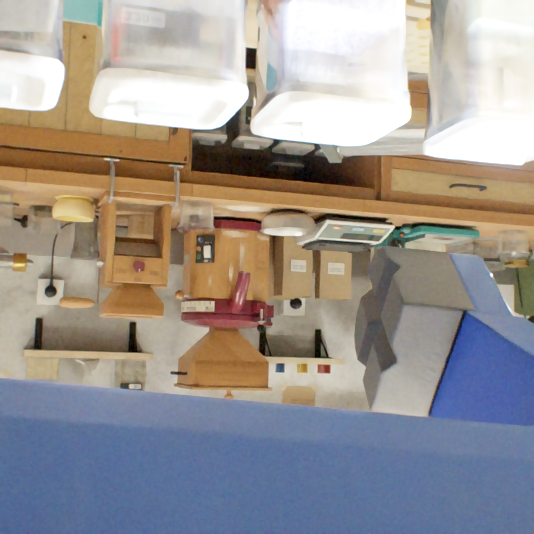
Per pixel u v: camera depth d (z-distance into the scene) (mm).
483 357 107
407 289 110
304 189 2616
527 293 3364
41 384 70
